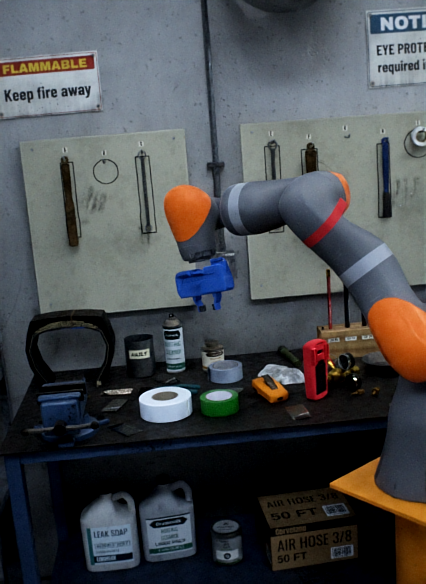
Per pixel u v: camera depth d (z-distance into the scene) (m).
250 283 2.784
